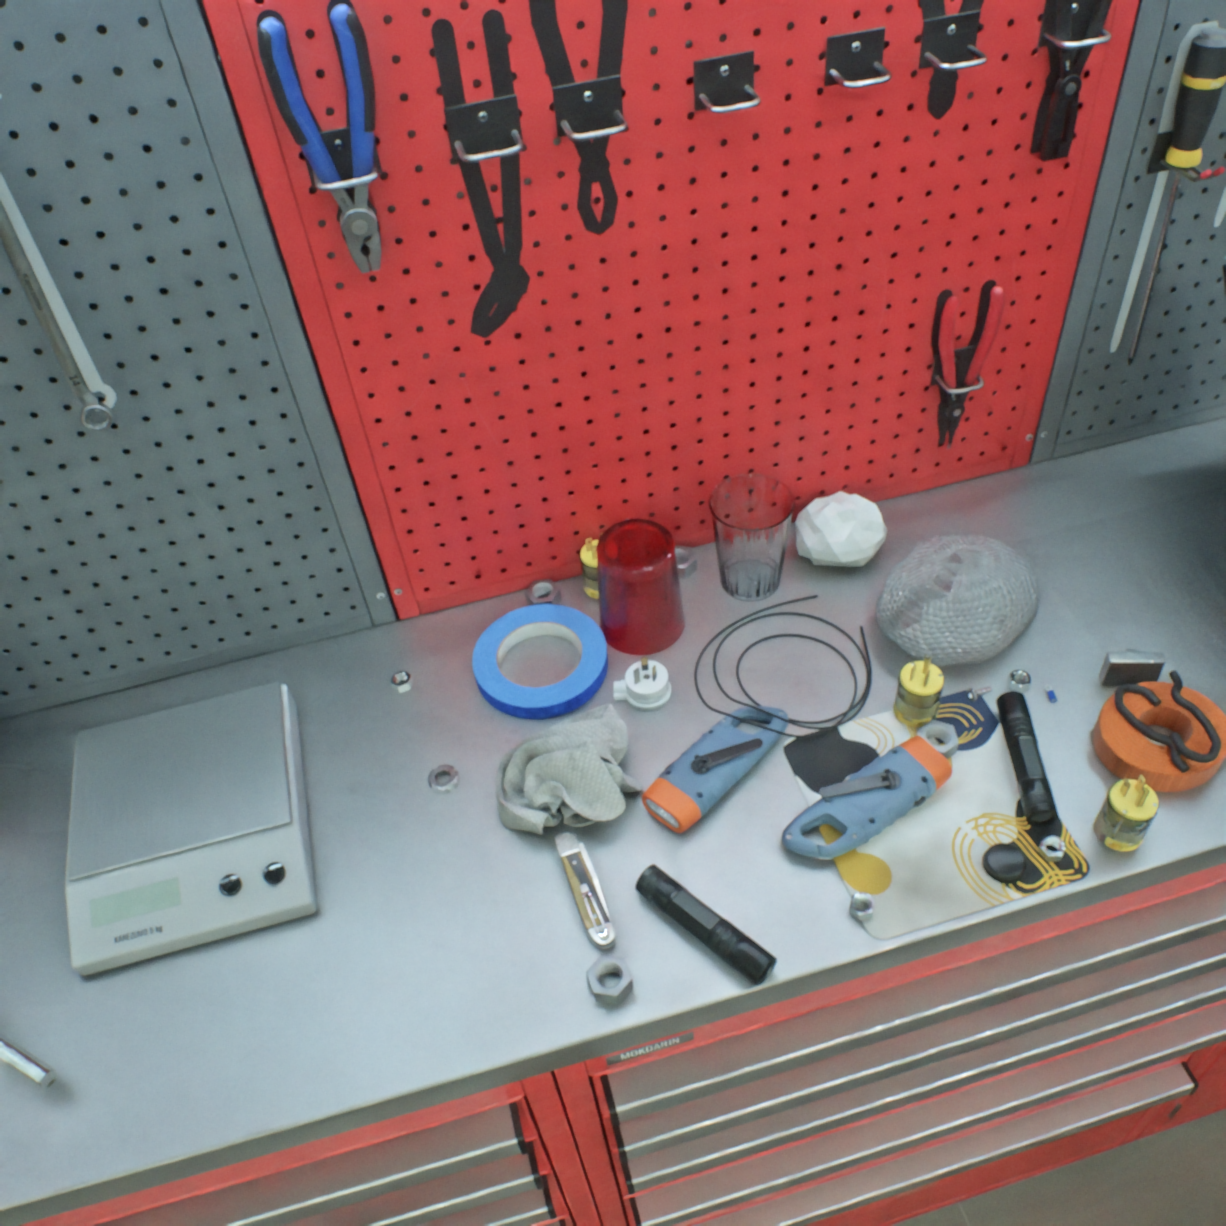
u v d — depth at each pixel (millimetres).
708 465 1063
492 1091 833
